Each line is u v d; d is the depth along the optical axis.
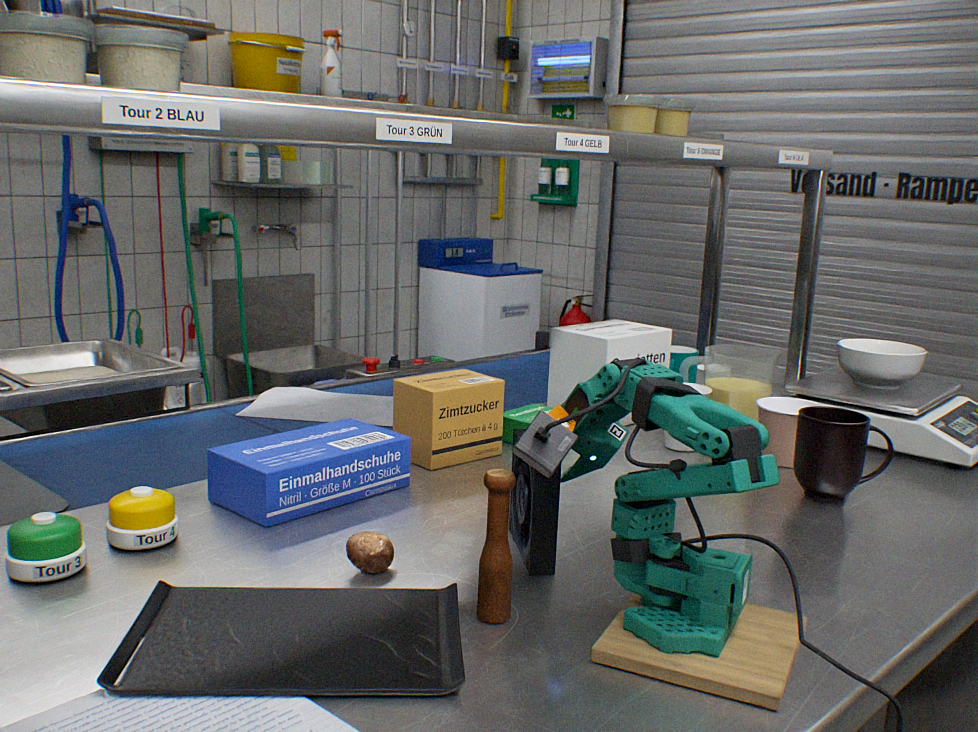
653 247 4.232
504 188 4.828
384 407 1.760
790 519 1.162
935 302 3.427
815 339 3.759
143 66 0.905
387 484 1.197
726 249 3.982
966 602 0.960
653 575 0.834
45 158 3.211
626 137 1.322
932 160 3.374
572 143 1.241
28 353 1.811
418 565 0.986
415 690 0.740
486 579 0.859
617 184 4.328
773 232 3.828
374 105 1.292
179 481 1.326
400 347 4.510
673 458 1.389
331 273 4.147
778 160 1.638
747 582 0.831
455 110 1.399
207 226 3.606
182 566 0.961
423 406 1.285
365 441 1.186
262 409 1.712
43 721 0.693
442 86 4.414
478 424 1.331
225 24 3.591
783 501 1.225
